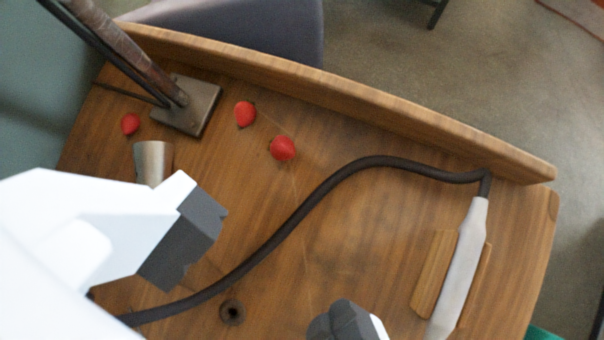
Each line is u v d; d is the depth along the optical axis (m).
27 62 0.201
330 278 0.244
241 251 0.252
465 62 1.292
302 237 0.252
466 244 0.204
